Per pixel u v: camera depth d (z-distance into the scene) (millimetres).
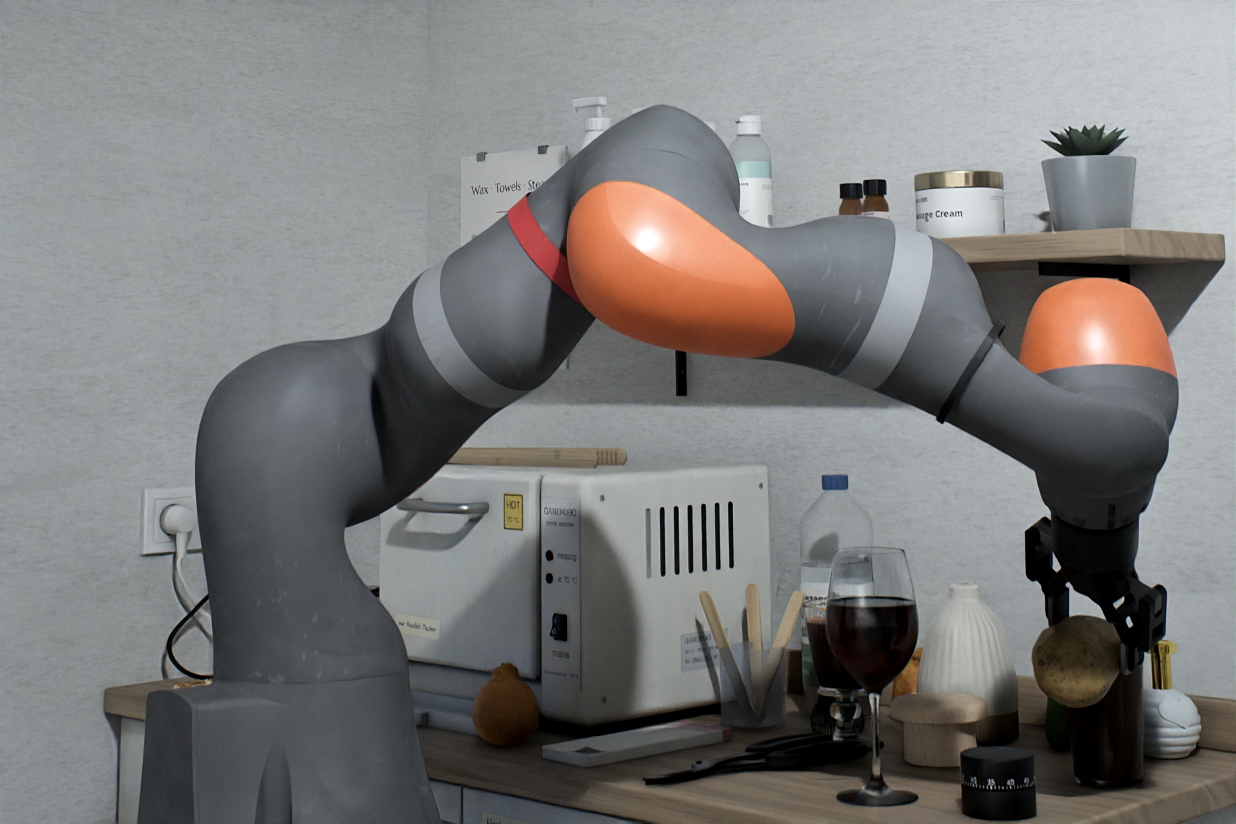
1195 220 2184
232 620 1768
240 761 1722
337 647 1757
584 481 2227
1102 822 1802
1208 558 2129
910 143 2455
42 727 2516
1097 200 2117
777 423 2548
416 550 2411
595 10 2858
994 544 2311
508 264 1705
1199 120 2194
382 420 1816
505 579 2293
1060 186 2135
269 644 1751
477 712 2156
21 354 2559
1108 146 2154
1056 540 1779
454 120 3040
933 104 2438
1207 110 2188
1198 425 2154
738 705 2379
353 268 2947
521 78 2948
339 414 1786
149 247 2710
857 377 1664
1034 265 2203
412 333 1723
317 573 1757
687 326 1590
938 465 2375
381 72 3030
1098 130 2144
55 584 2553
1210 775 1962
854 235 1652
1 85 2586
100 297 2649
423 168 3064
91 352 2629
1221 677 2105
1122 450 1629
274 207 2862
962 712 2016
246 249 2819
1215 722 2084
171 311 2722
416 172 3054
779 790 1921
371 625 1785
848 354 1643
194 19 2806
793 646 2491
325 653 1753
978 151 2386
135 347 2676
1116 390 1637
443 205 3035
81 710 2556
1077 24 2313
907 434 2410
